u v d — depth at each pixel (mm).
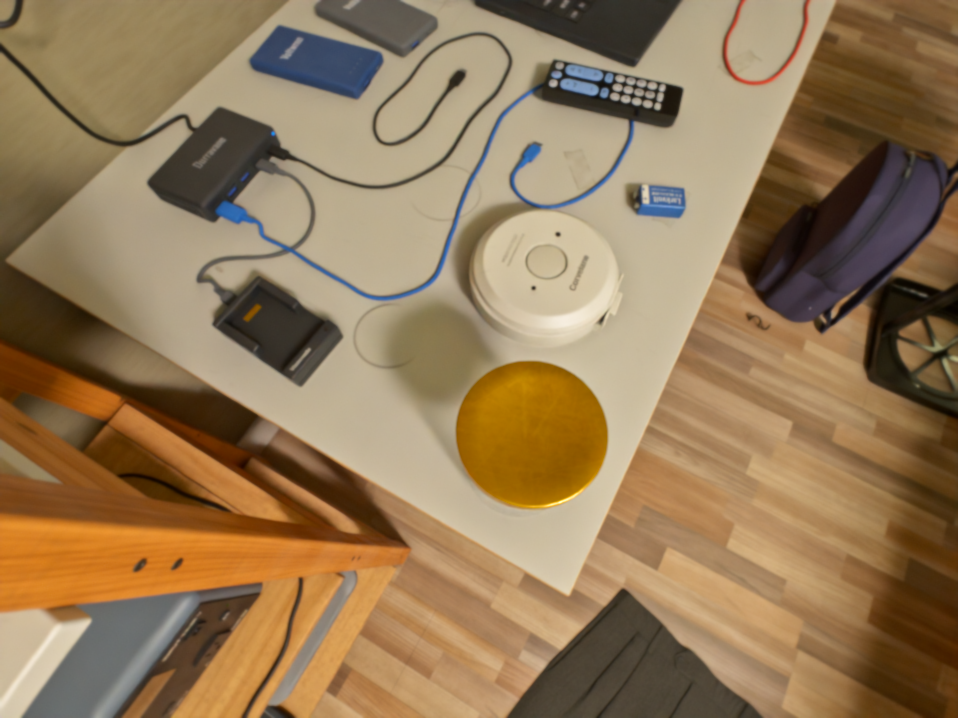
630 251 468
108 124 527
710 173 505
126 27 498
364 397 413
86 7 460
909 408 1186
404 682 971
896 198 950
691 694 957
